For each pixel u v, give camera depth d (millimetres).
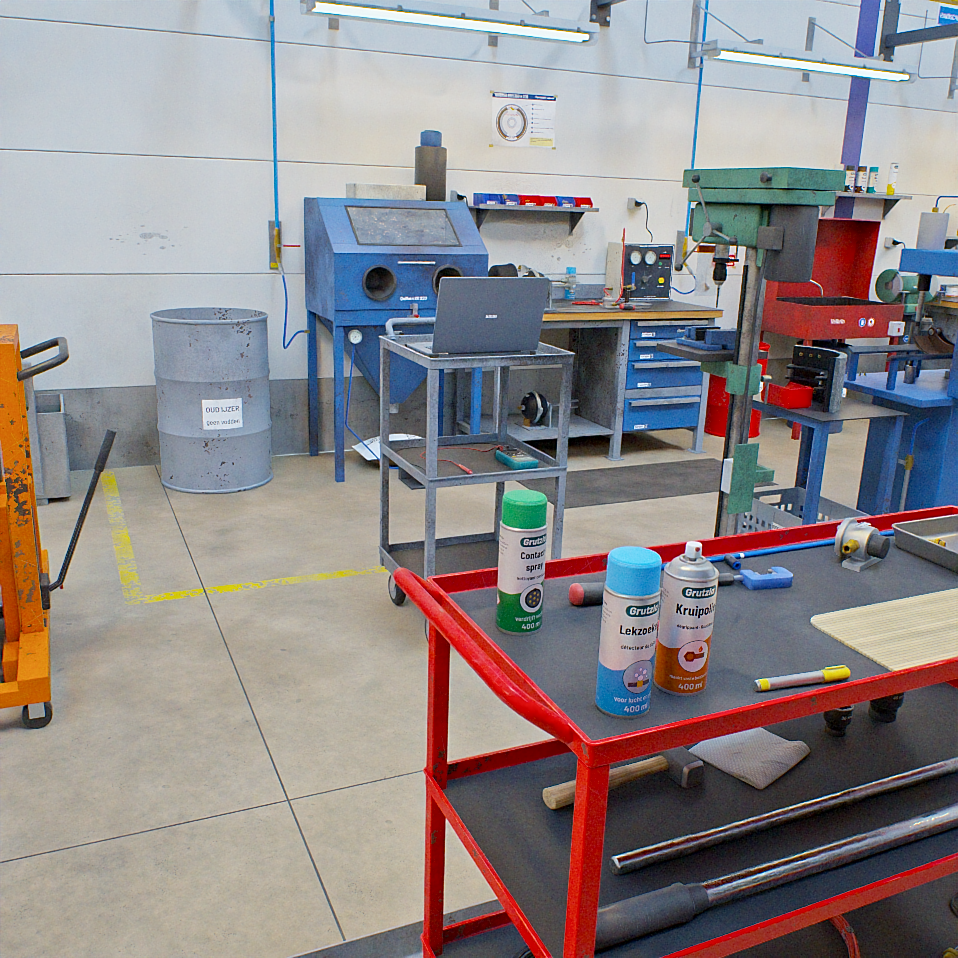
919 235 3642
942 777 1626
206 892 2055
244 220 5094
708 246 3388
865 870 1388
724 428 6357
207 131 4896
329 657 3134
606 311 5348
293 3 4895
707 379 5824
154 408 5173
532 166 5688
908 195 6963
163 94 4764
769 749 1686
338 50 5051
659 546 1629
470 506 4740
